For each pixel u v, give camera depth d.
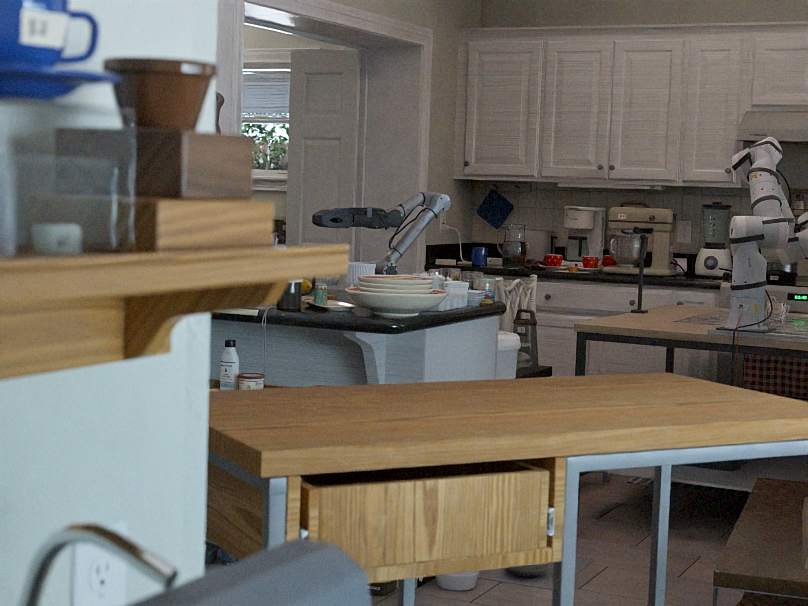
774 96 6.922
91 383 1.169
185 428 1.297
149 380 1.242
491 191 7.897
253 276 1.026
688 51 7.100
